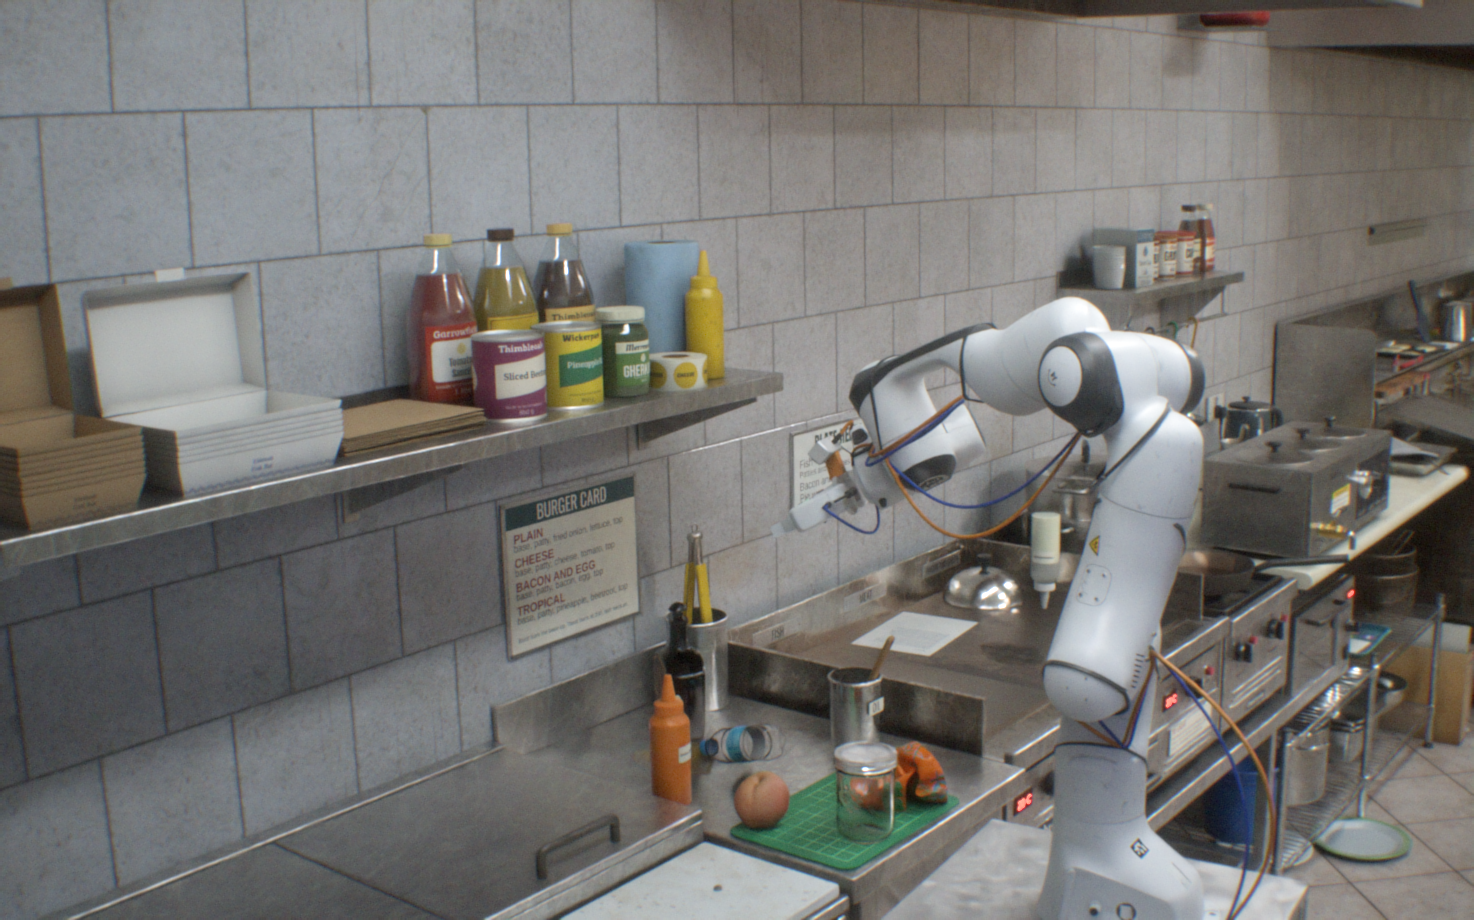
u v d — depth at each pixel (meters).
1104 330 1.921
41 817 1.960
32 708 1.937
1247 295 4.921
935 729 2.662
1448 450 4.785
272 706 2.230
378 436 2.036
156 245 2.007
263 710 2.219
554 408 2.300
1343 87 5.467
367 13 2.224
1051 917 1.937
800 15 3.004
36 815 1.954
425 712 2.460
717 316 2.540
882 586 3.314
